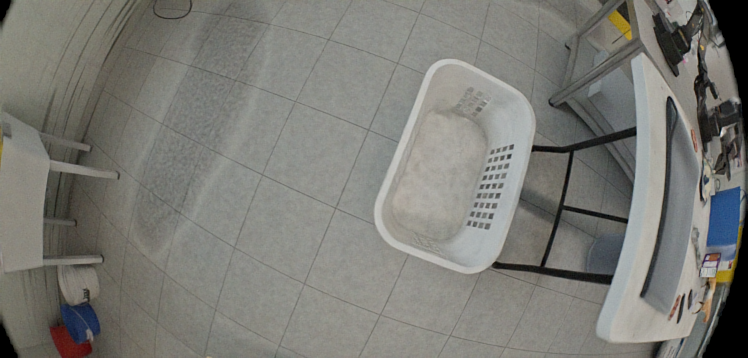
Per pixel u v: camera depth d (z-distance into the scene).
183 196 1.026
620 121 0.816
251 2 1.140
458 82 0.876
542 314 0.944
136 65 1.119
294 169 1.034
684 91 0.382
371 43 1.096
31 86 0.459
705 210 0.255
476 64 1.082
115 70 1.125
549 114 1.055
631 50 0.466
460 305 0.964
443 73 0.839
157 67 1.109
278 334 0.956
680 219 0.253
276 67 1.087
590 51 0.944
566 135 1.042
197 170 1.039
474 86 0.856
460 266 0.724
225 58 1.100
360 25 1.108
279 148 1.045
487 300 0.963
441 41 1.096
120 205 1.022
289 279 0.985
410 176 1.023
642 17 0.414
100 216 1.015
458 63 0.797
